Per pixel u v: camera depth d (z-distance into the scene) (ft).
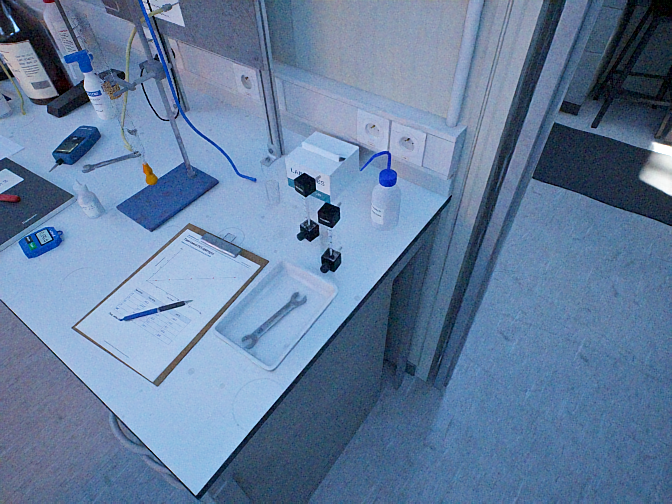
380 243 3.085
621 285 6.522
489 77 2.639
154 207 3.349
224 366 2.514
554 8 2.469
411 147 3.158
